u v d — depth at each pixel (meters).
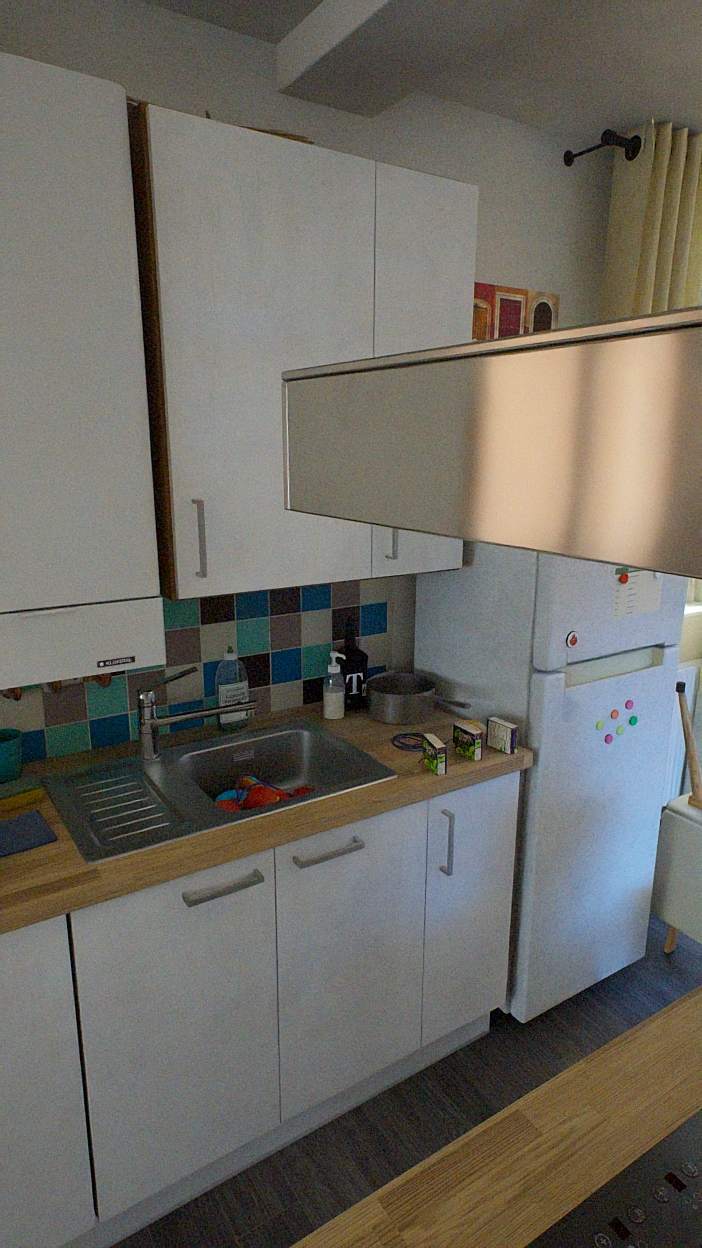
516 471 0.218
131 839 1.488
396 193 1.658
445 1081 2.022
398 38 1.571
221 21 1.695
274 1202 1.706
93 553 1.440
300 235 1.559
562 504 0.205
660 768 2.240
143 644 1.533
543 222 2.336
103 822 1.554
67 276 1.316
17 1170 1.394
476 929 1.966
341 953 1.721
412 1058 2.029
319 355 1.640
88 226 1.317
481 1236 0.754
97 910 1.367
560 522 0.206
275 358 1.587
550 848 2.032
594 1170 0.821
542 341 0.203
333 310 1.636
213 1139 1.633
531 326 2.376
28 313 1.296
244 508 1.621
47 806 1.612
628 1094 0.915
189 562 1.580
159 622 1.541
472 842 1.885
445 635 2.191
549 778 1.965
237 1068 1.627
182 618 1.964
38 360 1.319
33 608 1.403
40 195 1.269
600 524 0.195
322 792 1.675
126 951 1.418
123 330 1.384
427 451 0.250
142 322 1.519
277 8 1.643
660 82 1.972
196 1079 1.573
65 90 1.258
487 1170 0.820
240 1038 1.613
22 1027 1.338
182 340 1.474
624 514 0.189
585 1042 2.157
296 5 1.631
